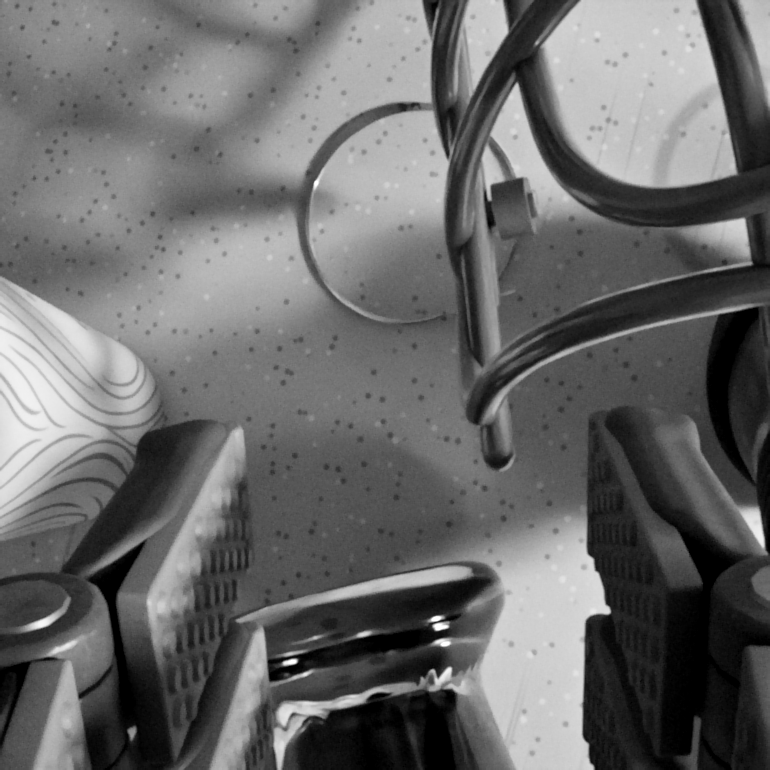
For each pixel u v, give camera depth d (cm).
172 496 12.5
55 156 33.3
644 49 29.0
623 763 12.6
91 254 32.6
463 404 20.4
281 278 30.9
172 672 11.1
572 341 16.4
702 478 12.4
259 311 31.0
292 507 30.2
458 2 21.8
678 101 28.6
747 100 14.0
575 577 28.0
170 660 11.2
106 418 27.2
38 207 33.2
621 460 13.0
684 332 28.0
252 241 31.3
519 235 24.8
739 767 8.6
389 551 29.3
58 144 33.3
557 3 17.3
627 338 28.3
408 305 29.9
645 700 11.4
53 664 9.5
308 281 30.7
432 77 23.8
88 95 33.2
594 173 15.9
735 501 27.2
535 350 17.0
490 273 22.4
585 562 28.0
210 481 13.1
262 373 30.8
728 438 24.9
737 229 27.9
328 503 29.9
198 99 32.2
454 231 22.4
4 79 34.1
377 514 29.5
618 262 28.6
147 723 11.0
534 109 17.6
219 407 31.0
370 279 30.3
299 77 31.4
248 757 14.5
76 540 31.7
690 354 27.9
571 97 29.3
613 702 13.5
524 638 28.2
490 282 22.2
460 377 21.2
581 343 16.3
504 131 29.7
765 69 28.1
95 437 26.6
